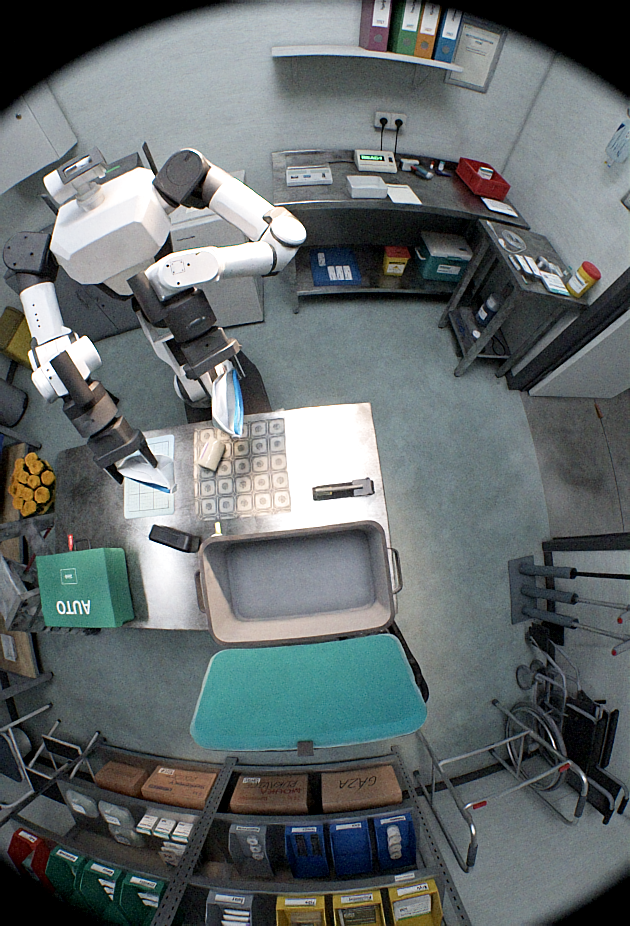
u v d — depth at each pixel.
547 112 0.549
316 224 1.587
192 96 0.612
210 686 0.463
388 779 1.111
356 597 0.758
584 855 0.429
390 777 1.125
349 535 0.786
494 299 1.388
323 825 0.832
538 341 1.372
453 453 1.672
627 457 1.702
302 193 0.992
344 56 0.509
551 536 1.591
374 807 0.974
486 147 0.920
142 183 0.361
